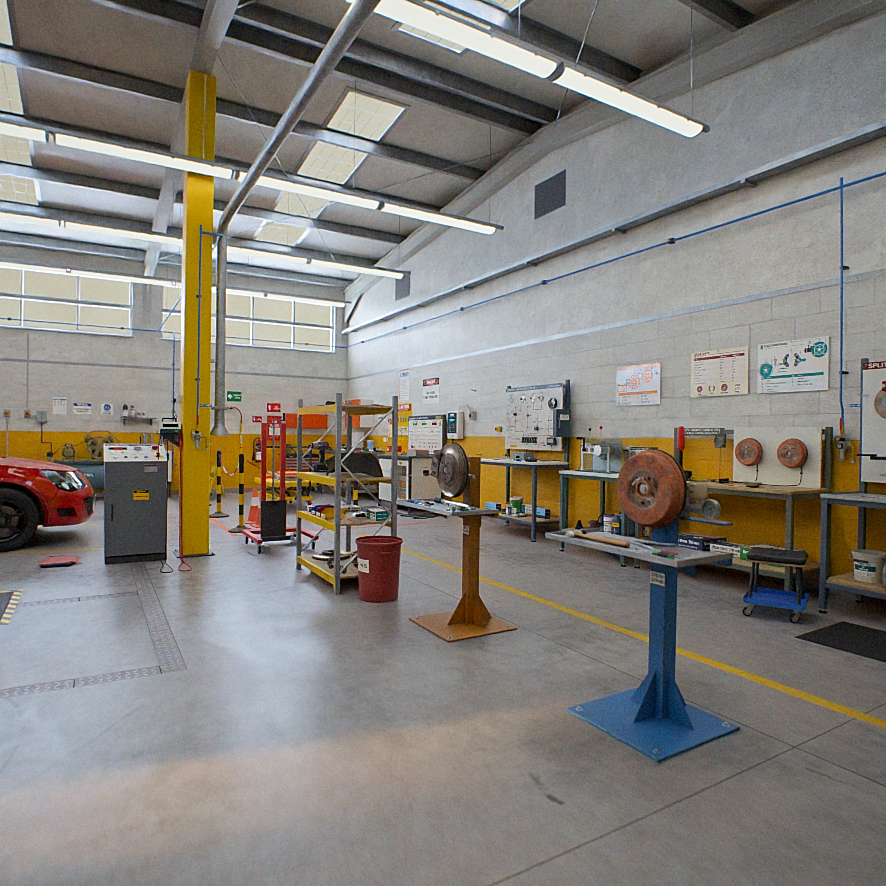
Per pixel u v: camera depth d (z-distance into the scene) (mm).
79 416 10823
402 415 11023
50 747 2219
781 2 4951
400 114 7321
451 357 9570
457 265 9440
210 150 5862
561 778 2087
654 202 6135
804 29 4712
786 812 1883
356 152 8157
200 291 5768
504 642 3498
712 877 1598
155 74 6412
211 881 1564
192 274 5801
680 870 1626
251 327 12455
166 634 3542
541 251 7684
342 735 2376
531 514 7521
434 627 3723
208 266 5874
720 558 2195
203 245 5847
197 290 5826
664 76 5914
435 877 1599
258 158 4570
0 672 2904
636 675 3017
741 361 5290
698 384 5669
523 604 4307
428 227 10083
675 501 2375
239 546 6389
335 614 4006
